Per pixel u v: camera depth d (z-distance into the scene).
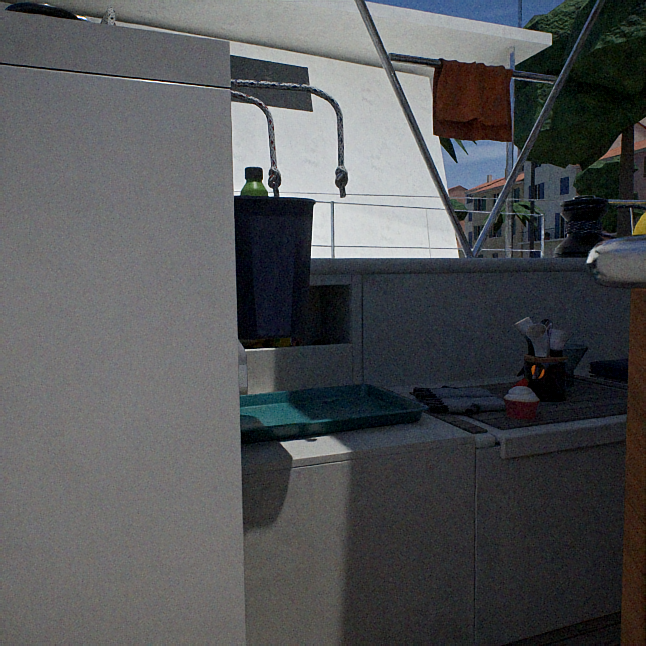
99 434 0.607
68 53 0.570
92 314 0.596
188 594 0.654
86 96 0.578
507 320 1.605
